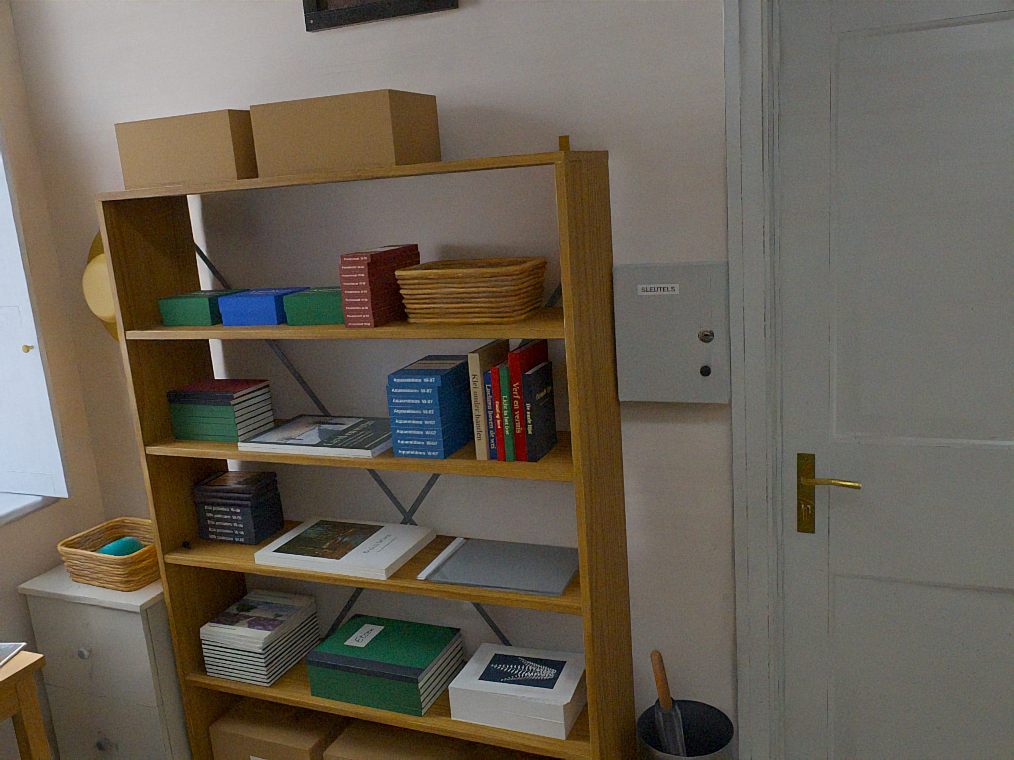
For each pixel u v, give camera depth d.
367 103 1.842
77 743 2.595
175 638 2.396
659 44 1.858
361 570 2.113
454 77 2.051
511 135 2.030
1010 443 1.878
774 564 2.049
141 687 2.424
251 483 2.364
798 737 2.214
